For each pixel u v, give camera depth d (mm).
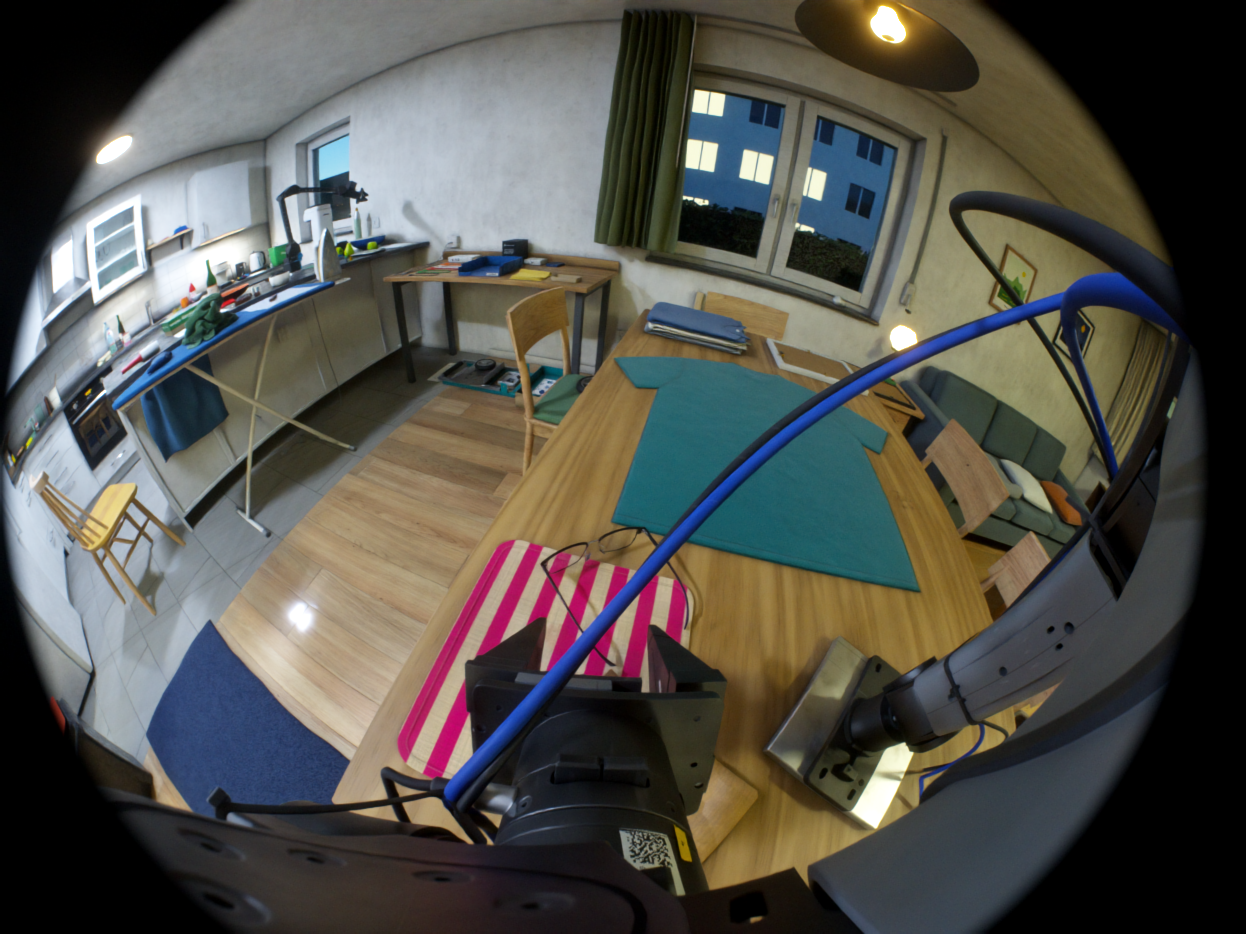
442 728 266
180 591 794
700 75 1180
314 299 1551
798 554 473
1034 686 74
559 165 1641
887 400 1519
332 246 1170
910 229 1278
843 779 219
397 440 1747
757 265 1856
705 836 197
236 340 1131
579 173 1655
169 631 644
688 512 143
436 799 212
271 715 637
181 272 1376
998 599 1184
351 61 861
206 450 1094
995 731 216
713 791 231
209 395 921
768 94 1144
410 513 1389
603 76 1215
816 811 212
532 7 763
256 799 397
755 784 245
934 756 225
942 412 1595
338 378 1950
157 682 459
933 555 487
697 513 129
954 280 1323
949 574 452
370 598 1068
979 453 721
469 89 1331
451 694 294
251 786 422
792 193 1510
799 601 417
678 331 1069
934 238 1238
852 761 235
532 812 68
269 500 1300
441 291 2361
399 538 1285
